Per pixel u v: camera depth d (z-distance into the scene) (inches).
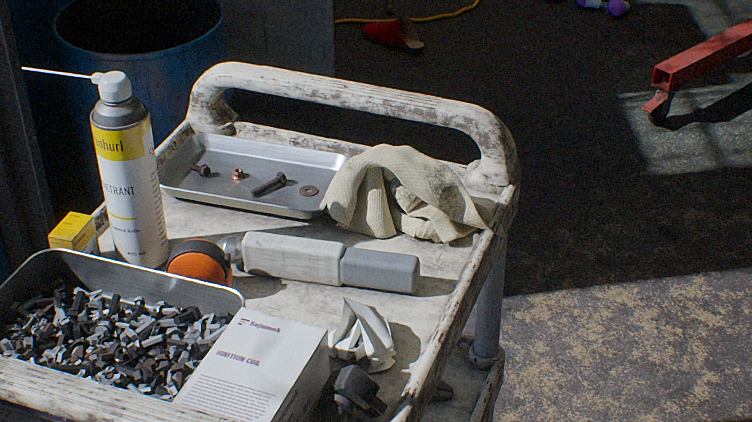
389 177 54.43
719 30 145.37
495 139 56.11
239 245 51.59
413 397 44.84
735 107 129.04
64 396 39.96
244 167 59.25
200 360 46.10
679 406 89.91
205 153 60.41
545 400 90.55
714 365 93.79
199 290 48.41
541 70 136.68
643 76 135.27
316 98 58.65
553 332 97.31
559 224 110.41
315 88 58.52
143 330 47.46
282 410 41.30
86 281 50.75
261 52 121.77
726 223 110.39
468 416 62.28
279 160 59.68
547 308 99.95
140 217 50.52
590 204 113.20
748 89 132.50
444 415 62.38
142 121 48.15
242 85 59.95
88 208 113.13
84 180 103.06
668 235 108.82
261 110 129.09
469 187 58.11
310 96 58.70
